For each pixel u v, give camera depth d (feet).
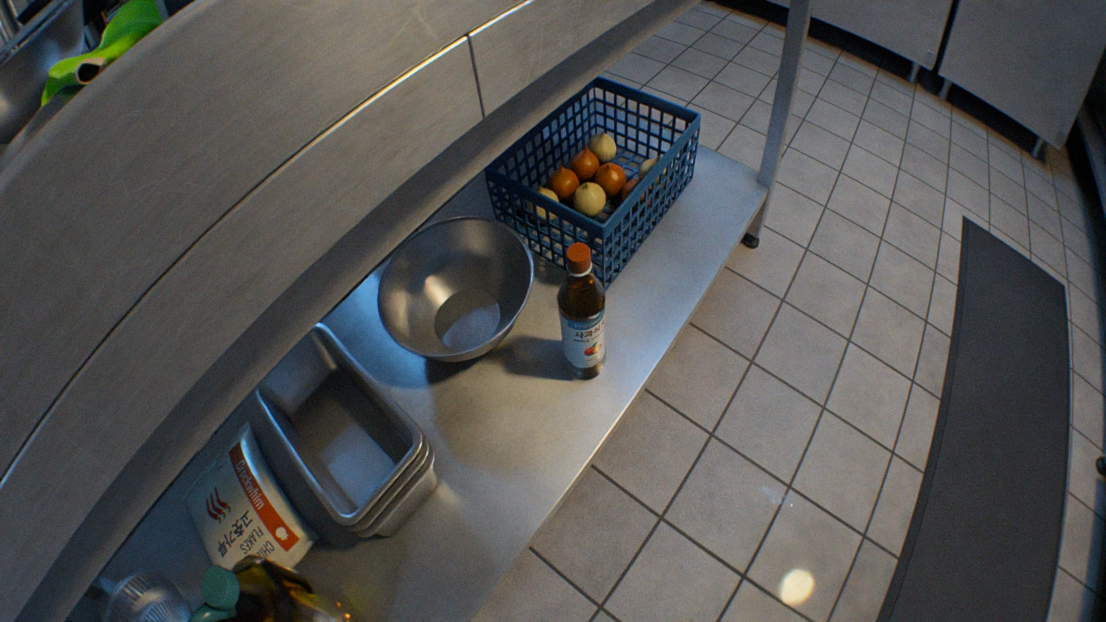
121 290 0.367
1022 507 2.374
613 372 2.840
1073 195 4.205
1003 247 3.804
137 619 1.846
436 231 3.174
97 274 0.338
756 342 3.597
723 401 3.352
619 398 2.740
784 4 6.247
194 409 0.618
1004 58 4.183
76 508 0.365
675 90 5.719
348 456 2.444
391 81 0.558
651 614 2.585
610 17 0.852
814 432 3.115
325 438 2.514
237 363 0.664
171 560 2.253
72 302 0.320
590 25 0.816
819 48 6.335
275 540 2.215
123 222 0.348
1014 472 2.546
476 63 0.653
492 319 3.126
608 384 2.798
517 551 2.294
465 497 2.481
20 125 0.918
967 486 2.604
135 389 0.412
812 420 3.169
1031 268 3.598
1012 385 2.953
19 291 0.264
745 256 4.097
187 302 0.442
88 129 0.284
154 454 0.572
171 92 0.343
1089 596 1.758
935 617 2.160
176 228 0.402
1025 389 2.900
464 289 3.289
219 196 0.432
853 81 5.753
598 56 1.103
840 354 3.439
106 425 0.387
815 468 2.964
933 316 3.505
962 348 3.249
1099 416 2.548
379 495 1.991
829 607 2.415
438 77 0.611
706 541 2.804
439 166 0.862
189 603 2.100
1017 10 3.672
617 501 3.030
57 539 0.342
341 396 2.665
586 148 3.646
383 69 0.537
